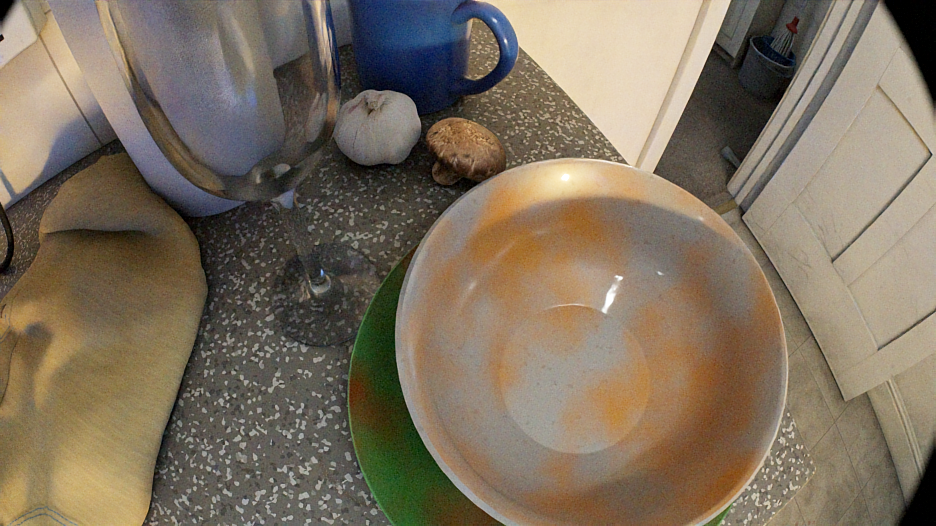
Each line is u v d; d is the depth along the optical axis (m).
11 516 0.138
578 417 0.192
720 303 0.183
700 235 0.183
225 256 0.244
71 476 0.151
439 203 0.262
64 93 0.232
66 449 0.156
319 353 0.219
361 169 0.274
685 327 0.199
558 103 0.308
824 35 0.801
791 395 1.099
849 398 1.044
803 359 1.154
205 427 0.198
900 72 0.584
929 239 0.660
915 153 0.638
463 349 0.196
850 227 0.949
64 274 0.203
